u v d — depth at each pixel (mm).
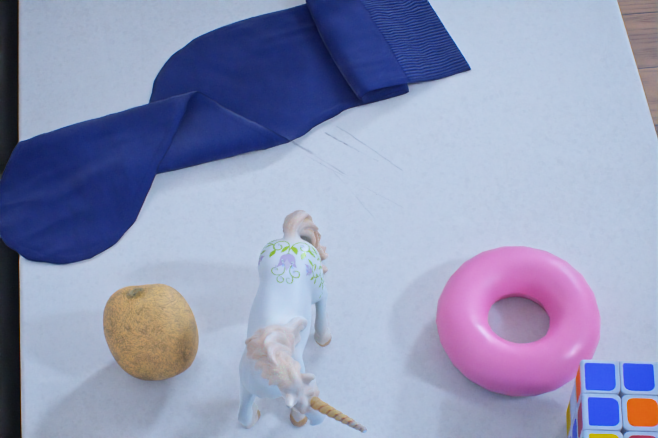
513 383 775
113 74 910
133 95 902
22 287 832
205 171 872
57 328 817
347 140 883
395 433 783
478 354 778
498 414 788
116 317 772
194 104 887
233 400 794
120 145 870
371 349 809
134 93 903
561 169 871
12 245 845
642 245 843
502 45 920
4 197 863
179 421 787
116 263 839
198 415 789
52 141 871
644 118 890
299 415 780
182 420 788
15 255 974
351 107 892
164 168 864
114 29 929
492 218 853
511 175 869
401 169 872
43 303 826
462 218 853
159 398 795
